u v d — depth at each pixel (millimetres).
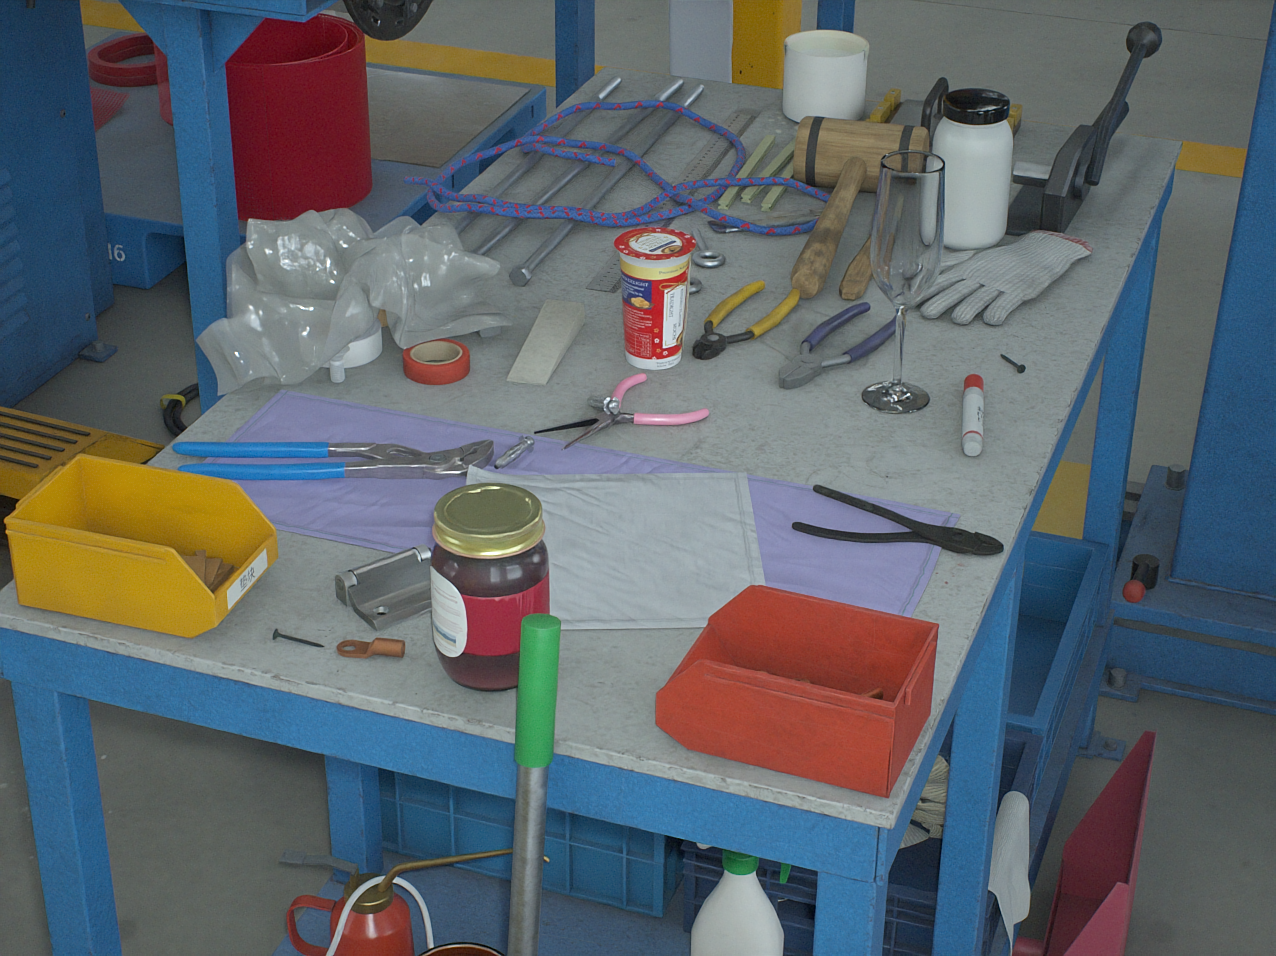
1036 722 2349
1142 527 3060
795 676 1534
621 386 1917
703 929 2062
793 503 1760
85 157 3797
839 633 1504
